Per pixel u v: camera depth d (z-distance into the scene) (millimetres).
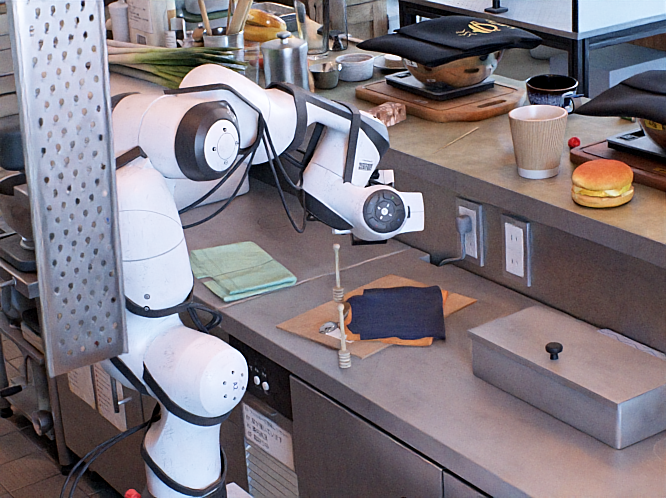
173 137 1889
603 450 2039
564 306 2490
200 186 3131
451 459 2080
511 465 2016
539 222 2489
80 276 530
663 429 2077
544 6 5010
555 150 2528
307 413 2418
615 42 4712
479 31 3032
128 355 2018
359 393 2256
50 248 518
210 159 1887
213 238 2952
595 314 2426
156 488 2073
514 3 5092
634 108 2409
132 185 1887
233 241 2928
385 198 2208
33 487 3655
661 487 1938
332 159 2238
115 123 1950
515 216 2540
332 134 2252
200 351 1963
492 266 2634
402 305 2533
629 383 2057
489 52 2910
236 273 2748
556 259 2476
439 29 3070
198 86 1970
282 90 2116
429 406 2197
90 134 510
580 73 4666
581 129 2807
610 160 2426
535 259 2524
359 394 2256
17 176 3654
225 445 2817
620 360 2127
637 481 1956
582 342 2193
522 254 2538
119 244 535
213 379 1945
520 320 2284
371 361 2359
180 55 2929
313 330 2479
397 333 2424
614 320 2390
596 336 2210
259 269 2751
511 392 2210
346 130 2217
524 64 7348
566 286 2472
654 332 2317
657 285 2283
